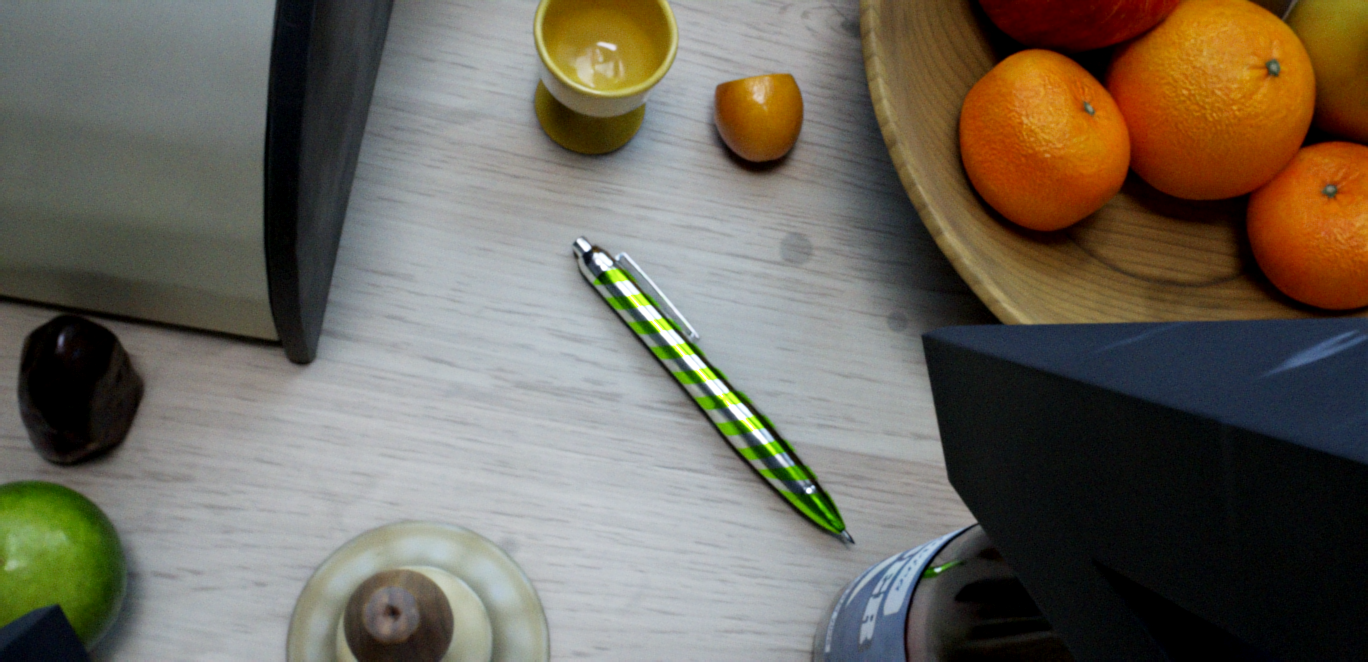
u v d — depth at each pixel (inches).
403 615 12.44
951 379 3.09
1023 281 20.16
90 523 16.17
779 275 20.78
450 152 20.10
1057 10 19.71
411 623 12.44
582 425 19.55
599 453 19.51
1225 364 2.27
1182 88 19.85
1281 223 20.68
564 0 18.94
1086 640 2.85
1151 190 22.10
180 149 15.26
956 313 21.27
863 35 18.51
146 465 18.05
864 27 18.53
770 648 19.37
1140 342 2.56
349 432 18.79
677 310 20.29
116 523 17.78
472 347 19.47
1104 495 2.51
